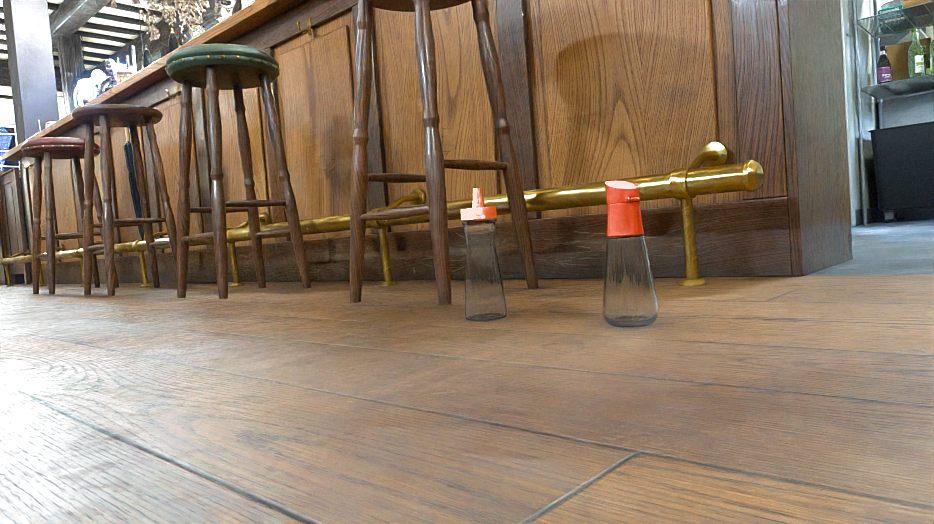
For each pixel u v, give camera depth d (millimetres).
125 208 3682
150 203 3420
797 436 376
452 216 1583
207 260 3020
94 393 656
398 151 2050
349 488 349
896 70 4337
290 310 1369
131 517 332
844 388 467
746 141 1316
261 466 395
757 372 533
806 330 700
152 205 3404
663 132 1441
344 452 410
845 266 1398
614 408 461
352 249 1425
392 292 1635
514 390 535
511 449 391
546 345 730
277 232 2121
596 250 1579
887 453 340
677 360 601
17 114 5202
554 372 590
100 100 3574
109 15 7406
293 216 2046
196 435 474
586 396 499
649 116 1460
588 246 1593
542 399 500
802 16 1309
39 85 5194
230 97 2753
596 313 961
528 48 1683
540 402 492
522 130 1702
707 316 850
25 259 4550
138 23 7670
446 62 1875
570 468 353
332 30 2252
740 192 1350
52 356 948
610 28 1508
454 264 1915
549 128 1649
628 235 801
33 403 630
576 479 337
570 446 388
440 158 1255
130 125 2795
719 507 292
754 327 742
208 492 359
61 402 625
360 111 1410
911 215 4534
